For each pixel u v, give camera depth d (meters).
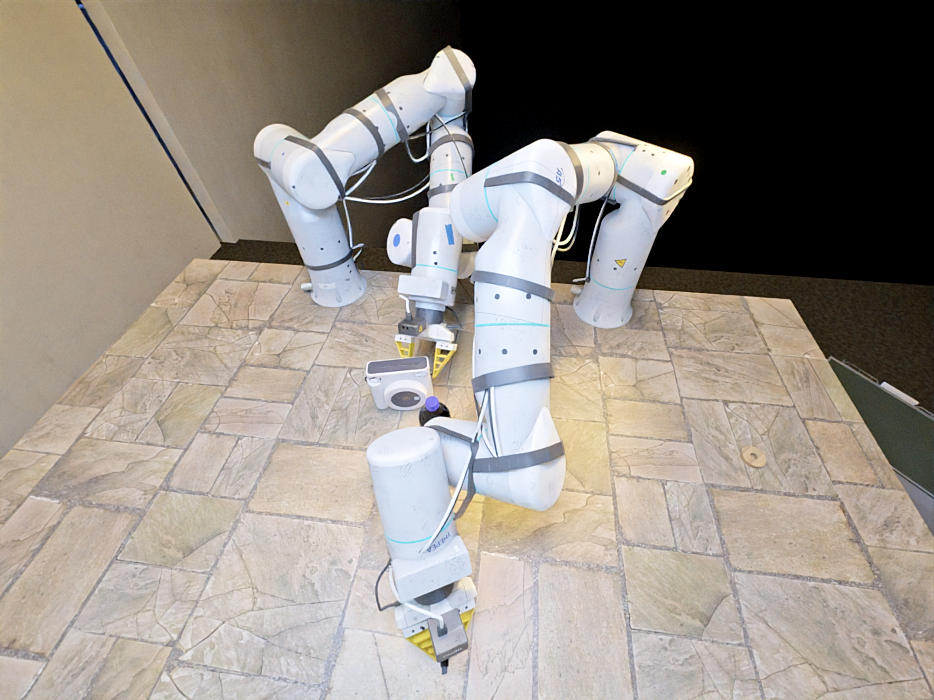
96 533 0.701
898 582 0.645
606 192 0.750
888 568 0.659
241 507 0.729
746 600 0.630
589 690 0.559
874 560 0.667
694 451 0.799
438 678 0.569
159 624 0.612
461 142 0.924
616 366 0.943
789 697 0.554
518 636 0.601
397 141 0.880
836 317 2.323
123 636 0.603
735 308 1.074
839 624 0.609
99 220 1.990
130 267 2.171
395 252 0.856
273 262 2.697
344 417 0.854
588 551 0.678
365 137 0.817
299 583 0.648
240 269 1.196
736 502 0.731
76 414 0.862
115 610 0.625
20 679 0.570
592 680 0.566
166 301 1.102
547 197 0.489
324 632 0.605
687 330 1.020
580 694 0.557
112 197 2.043
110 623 0.614
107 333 2.077
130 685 0.565
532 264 0.490
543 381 0.500
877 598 0.631
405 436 0.517
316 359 0.962
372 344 0.993
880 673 0.570
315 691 0.560
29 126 1.678
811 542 0.686
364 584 0.647
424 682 0.566
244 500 0.738
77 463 0.787
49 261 1.792
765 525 0.704
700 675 0.570
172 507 0.730
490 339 0.495
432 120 0.973
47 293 1.795
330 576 0.655
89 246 1.954
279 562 0.669
